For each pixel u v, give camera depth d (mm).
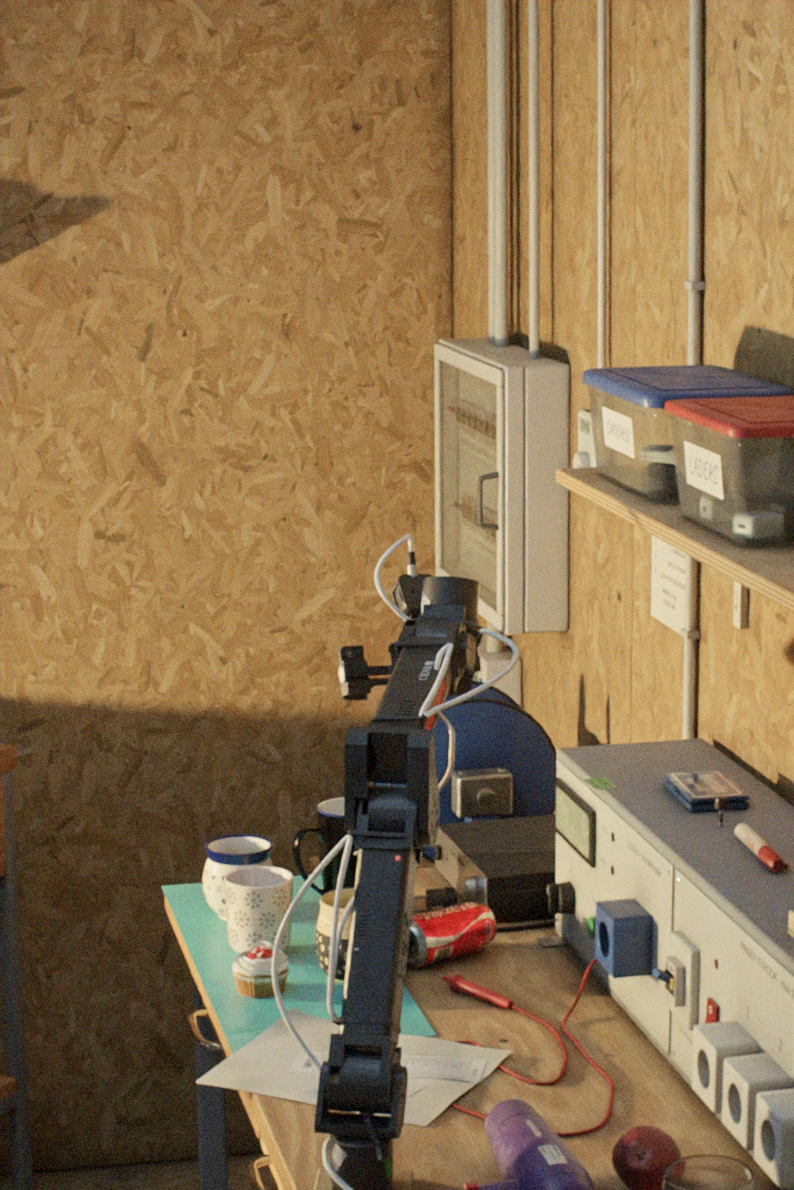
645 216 3280
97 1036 4451
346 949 2934
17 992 3693
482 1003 2892
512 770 3530
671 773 2903
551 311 3740
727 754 3078
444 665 2537
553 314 3731
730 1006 2492
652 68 3215
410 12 4223
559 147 3651
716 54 2978
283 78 4197
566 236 3641
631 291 3357
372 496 4372
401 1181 2394
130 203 4180
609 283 3451
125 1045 4466
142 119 4158
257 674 4388
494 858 3224
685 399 2656
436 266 4318
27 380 4199
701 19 3007
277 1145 2503
